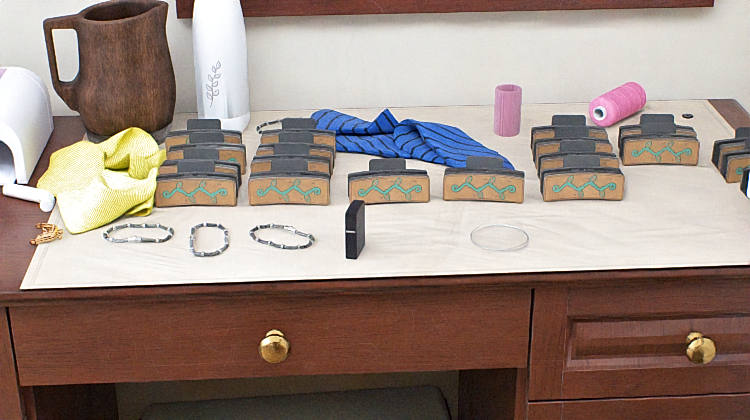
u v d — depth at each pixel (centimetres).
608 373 136.1
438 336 132.6
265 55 170.1
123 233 136.1
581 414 138.2
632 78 175.0
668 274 129.1
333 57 170.9
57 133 164.2
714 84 176.2
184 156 146.5
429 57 171.8
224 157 149.6
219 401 160.8
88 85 154.4
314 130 155.1
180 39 168.4
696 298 132.7
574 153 147.7
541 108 171.9
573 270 128.7
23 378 131.6
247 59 170.2
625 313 132.9
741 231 135.9
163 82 156.1
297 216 140.0
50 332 129.4
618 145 157.8
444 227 137.2
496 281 128.1
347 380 193.8
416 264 129.0
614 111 162.8
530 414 137.8
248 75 171.2
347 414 157.9
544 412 137.8
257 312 130.0
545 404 137.3
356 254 129.6
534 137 154.5
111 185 144.0
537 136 154.4
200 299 128.1
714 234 135.2
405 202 143.3
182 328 130.2
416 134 158.5
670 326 134.6
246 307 129.6
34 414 136.0
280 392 193.9
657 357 136.5
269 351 128.4
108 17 159.5
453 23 169.9
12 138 145.5
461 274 128.0
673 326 134.6
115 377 132.3
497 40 171.3
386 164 143.1
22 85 156.2
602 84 175.1
